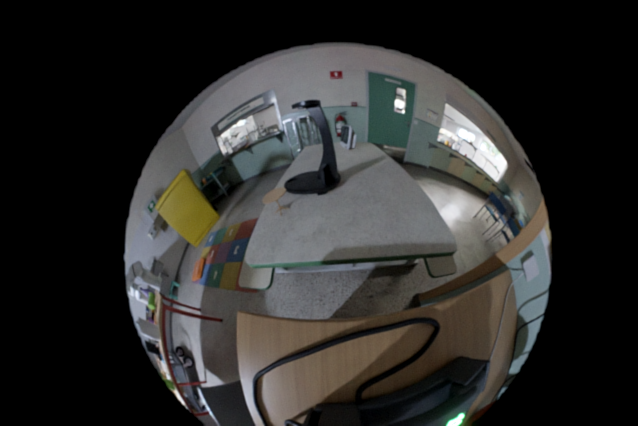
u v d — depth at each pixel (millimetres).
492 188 1424
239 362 88
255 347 103
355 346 106
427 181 1626
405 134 1360
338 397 74
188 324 621
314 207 323
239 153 1424
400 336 106
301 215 311
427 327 105
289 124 1222
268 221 314
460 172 1677
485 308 91
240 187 2035
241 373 80
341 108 1032
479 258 855
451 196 1439
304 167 489
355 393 72
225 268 996
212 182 1717
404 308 760
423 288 810
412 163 1949
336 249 255
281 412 54
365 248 252
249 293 872
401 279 864
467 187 1814
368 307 792
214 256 1095
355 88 613
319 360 100
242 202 1614
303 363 98
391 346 102
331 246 259
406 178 403
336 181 350
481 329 77
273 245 271
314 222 295
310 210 318
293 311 803
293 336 113
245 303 829
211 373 384
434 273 476
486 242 950
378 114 1084
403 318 115
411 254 239
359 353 102
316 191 335
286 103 788
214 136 707
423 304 653
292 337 113
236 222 1355
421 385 60
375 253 245
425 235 260
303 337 113
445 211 1226
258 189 1746
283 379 85
